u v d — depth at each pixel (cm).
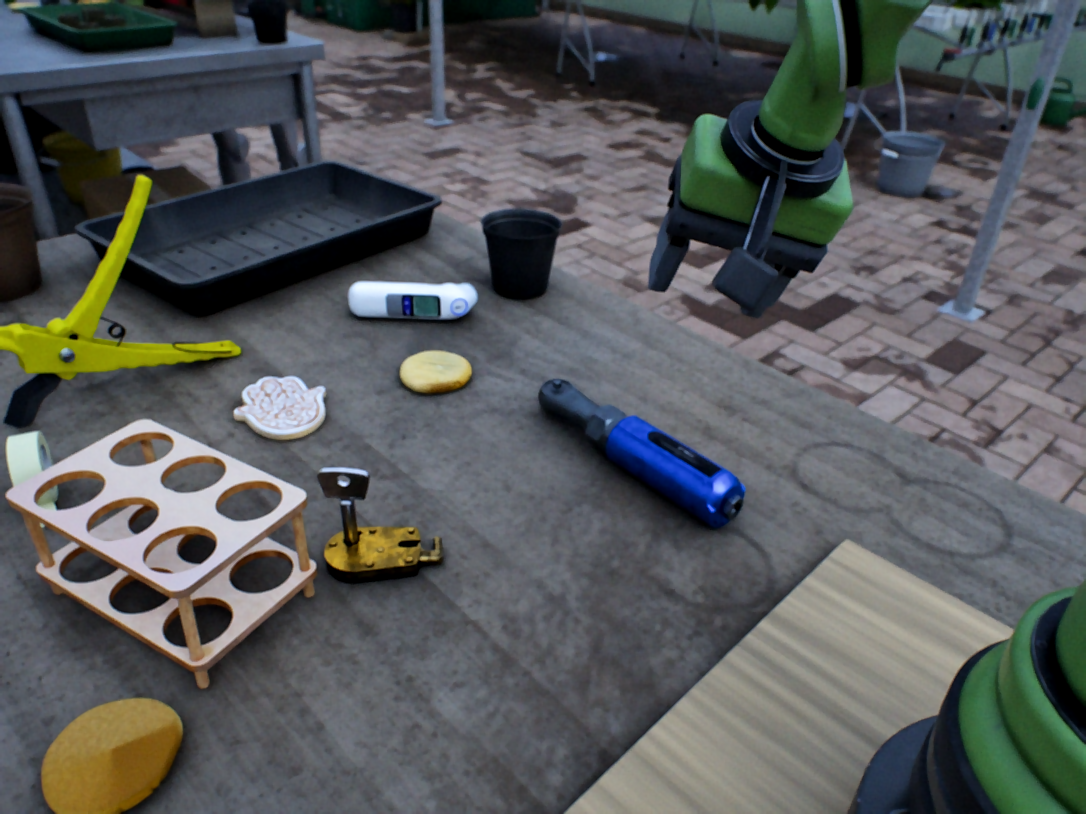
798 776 45.6
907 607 56.8
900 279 309.3
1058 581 61.4
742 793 44.6
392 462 69.3
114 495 51.1
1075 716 29.2
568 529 63.4
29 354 68.0
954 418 229.7
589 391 80.3
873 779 40.7
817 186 44.9
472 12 751.9
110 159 262.7
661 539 63.0
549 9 848.8
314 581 57.6
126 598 55.4
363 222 113.8
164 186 226.1
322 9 720.5
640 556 61.3
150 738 45.1
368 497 65.4
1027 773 30.6
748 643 53.4
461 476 68.2
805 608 56.2
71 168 258.0
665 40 727.5
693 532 63.9
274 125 268.5
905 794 40.1
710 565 60.9
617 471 69.8
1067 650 30.3
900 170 384.2
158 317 88.4
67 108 181.9
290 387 76.5
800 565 61.4
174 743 45.0
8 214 85.3
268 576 57.7
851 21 39.0
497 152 419.9
